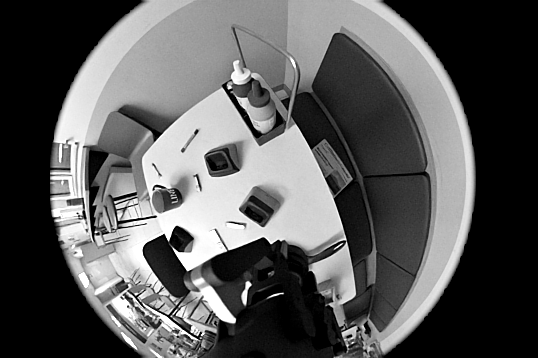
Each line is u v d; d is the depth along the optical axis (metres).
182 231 0.380
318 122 0.610
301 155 0.346
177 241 0.359
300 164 0.346
